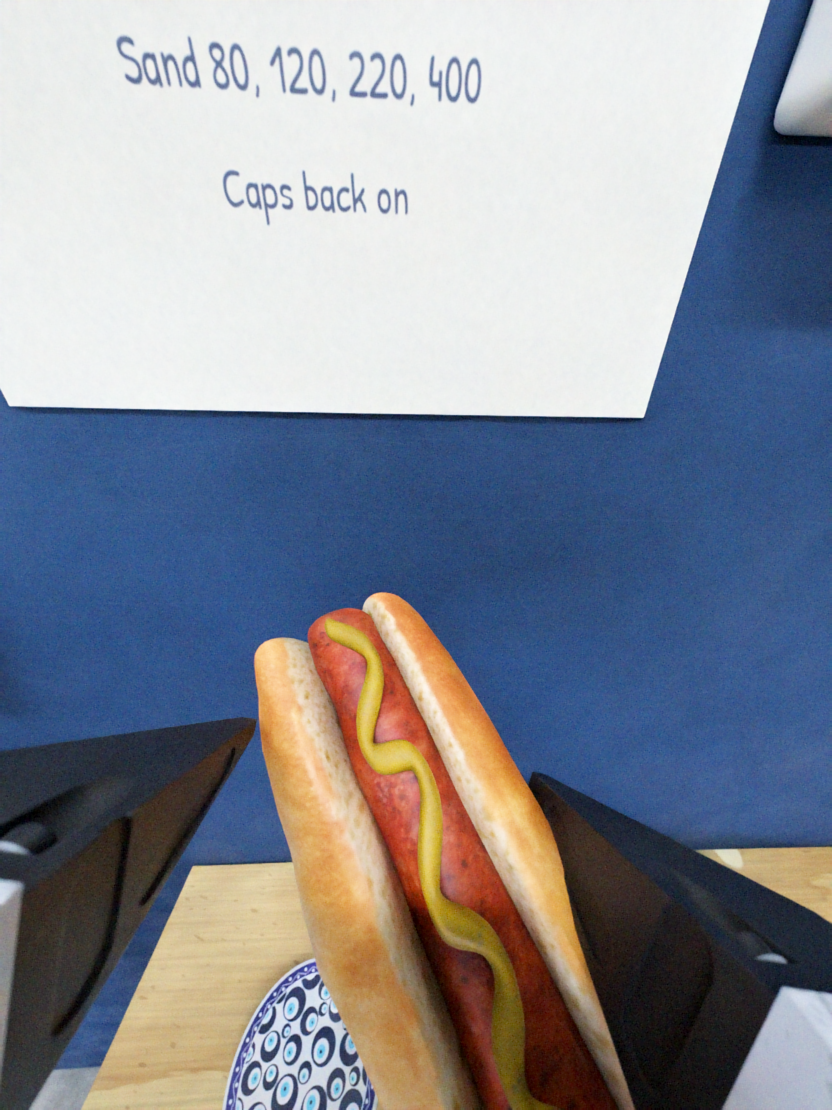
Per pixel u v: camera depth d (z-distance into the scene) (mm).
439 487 160
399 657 104
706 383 142
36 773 51
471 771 86
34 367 131
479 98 102
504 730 247
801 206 117
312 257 118
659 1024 53
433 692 97
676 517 171
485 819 82
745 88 104
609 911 66
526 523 170
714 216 118
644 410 145
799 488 166
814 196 116
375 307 125
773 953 50
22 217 111
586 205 114
